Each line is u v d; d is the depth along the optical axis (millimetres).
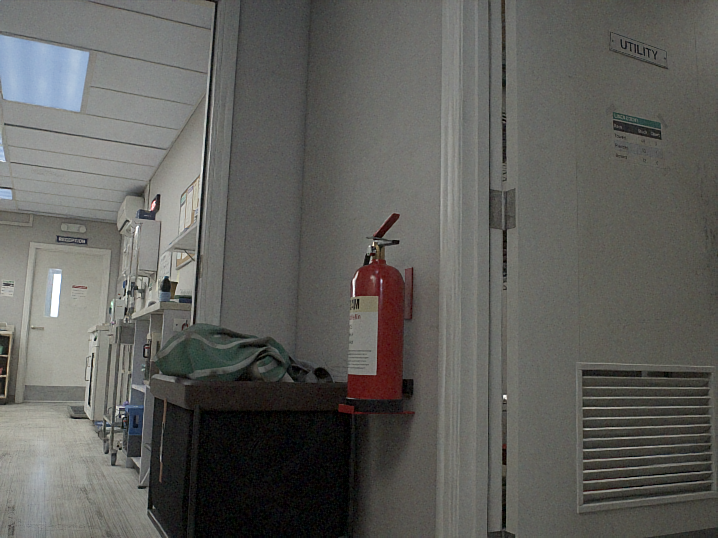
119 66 4325
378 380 1667
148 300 6365
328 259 2358
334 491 1820
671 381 1819
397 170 1942
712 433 1856
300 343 2537
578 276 1696
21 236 8859
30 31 3867
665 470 1785
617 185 1797
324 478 1812
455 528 1513
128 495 3107
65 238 9097
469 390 1567
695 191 1940
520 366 1580
